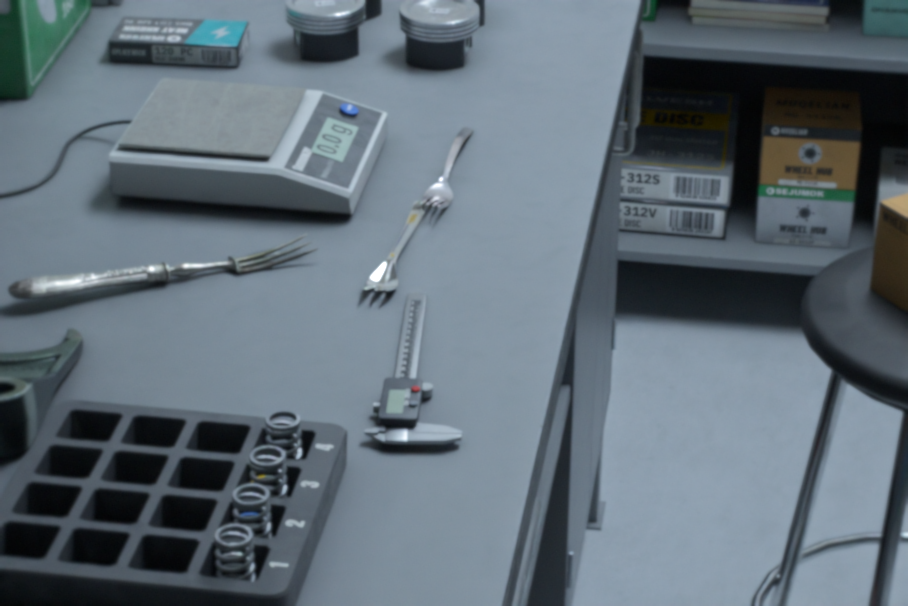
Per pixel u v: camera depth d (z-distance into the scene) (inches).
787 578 102.05
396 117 83.76
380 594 57.32
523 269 73.09
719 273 147.41
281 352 68.20
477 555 58.87
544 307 70.83
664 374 135.81
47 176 78.67
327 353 68.16
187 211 76.66
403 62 88.46
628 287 145.60
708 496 124.11
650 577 117.34
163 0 94.20
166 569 57.82
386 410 64.02
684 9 135.73
